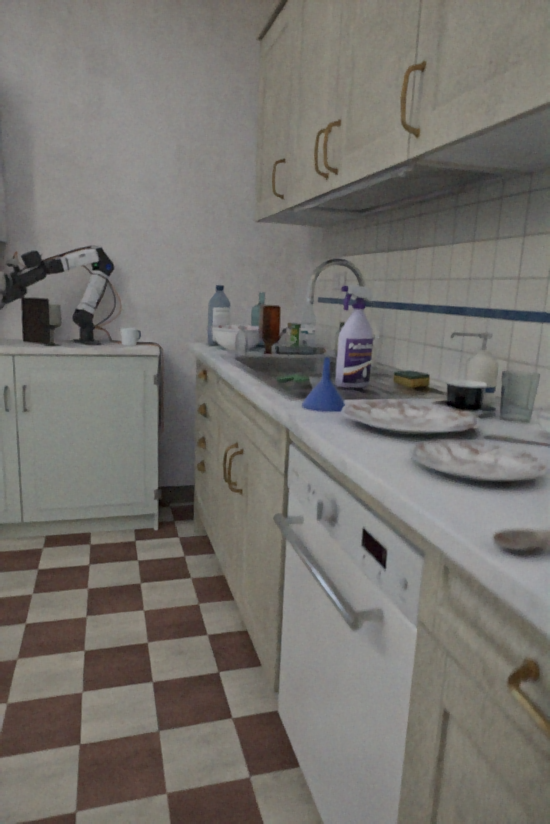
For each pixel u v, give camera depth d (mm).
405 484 773
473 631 664
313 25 1797
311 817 1294
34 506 2574
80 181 2671
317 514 1058
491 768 637
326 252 2593
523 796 577
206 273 2917
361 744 974
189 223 2843
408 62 1247
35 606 2085
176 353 2961
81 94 2597
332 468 1068
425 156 1226
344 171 1587
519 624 578
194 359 2993
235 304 2991
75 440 2558
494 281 1482
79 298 2777
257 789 1361
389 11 1326
